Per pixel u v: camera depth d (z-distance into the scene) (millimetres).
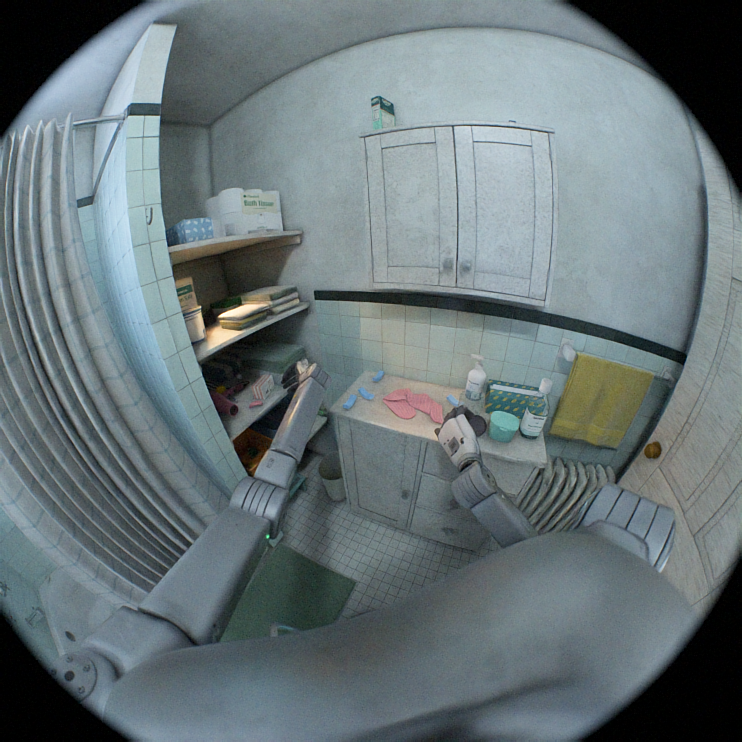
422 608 78
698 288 254
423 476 899
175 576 181
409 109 564
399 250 739
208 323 991
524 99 355
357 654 56
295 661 54
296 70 567
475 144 458
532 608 50
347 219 915
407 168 587
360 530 1276
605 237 473
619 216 401
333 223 950
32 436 217
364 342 1168
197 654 52
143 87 179
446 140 484
